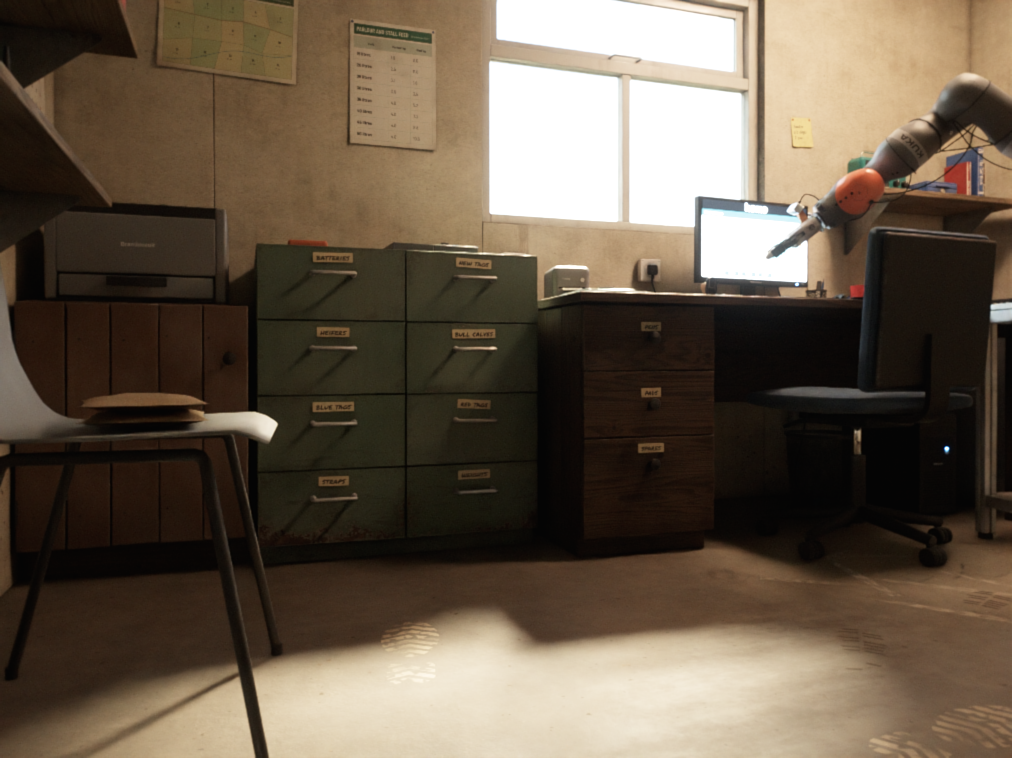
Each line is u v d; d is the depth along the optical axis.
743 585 1.891
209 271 2.057
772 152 3.157
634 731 1.140
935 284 2.031
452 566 2.072
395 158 2.664
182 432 1.005
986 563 2.097
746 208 2.898
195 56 2.454
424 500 2.197
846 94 3.273
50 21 1.655
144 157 2.413
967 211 3.325
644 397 2.180
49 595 1.816
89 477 1.924
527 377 2.292
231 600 1.018
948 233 2.073
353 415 2.131
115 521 1.944
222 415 1.364
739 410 3.118
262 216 2.527
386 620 1.636
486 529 2.256
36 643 1.503
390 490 2.166
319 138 2.582
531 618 1.648
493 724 1.163
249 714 1.008
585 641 1.511
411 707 1.221
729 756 1.068
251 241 2.517
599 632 1.561
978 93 2.232
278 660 1.416
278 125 2.540
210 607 1.725
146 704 1.233
